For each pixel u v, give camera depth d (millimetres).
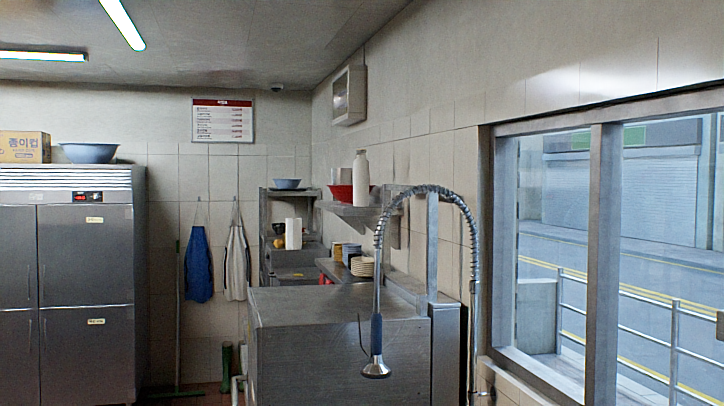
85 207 4214
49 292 4189
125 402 4343
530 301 6062
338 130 4142
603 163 1369
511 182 1897
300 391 1871
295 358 1862
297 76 4521
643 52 1160
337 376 1896
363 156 2683
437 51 2254
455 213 2091
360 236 3512
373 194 3208
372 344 1694
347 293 2349
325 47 3480
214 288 5220
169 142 5073
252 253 5280
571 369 5648
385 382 1934
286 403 1863
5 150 4277
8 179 4160
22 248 4136
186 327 5183
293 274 3904
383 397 1935
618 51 1233
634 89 1186
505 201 1896
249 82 4832
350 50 3560
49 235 4170
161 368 5152
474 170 1933
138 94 4998
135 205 4435
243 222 5248
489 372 1834
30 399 4196
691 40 1043
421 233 2446
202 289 5147
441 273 2227
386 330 1926
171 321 5152
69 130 4891
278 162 5292
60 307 4214
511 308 1920
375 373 1668
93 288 4254
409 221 2600
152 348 5127
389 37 2888
